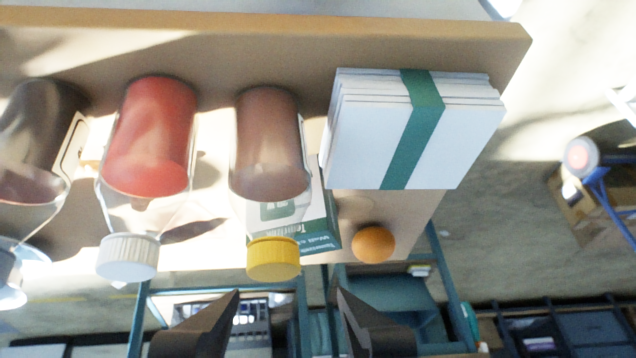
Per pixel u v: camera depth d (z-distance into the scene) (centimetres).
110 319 306.0
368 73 32.3
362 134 31.9
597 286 345.6
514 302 360.3
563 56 143.1
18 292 46.4
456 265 282.7
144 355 315.6
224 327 23.5
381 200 48.6
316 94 34.4
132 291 269.2
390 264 205.2
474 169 192.9
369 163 35.0
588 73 150.5
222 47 30.0
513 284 323.3
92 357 311.7
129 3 32.6
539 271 305.8
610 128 177.4
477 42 31.6
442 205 216.6
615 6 128.8
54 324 304.0
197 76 31.8
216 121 35.9
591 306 351.7
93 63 30.1
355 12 34.8
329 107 35.5
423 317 220.2
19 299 48.1
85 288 259.1
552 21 131.2
